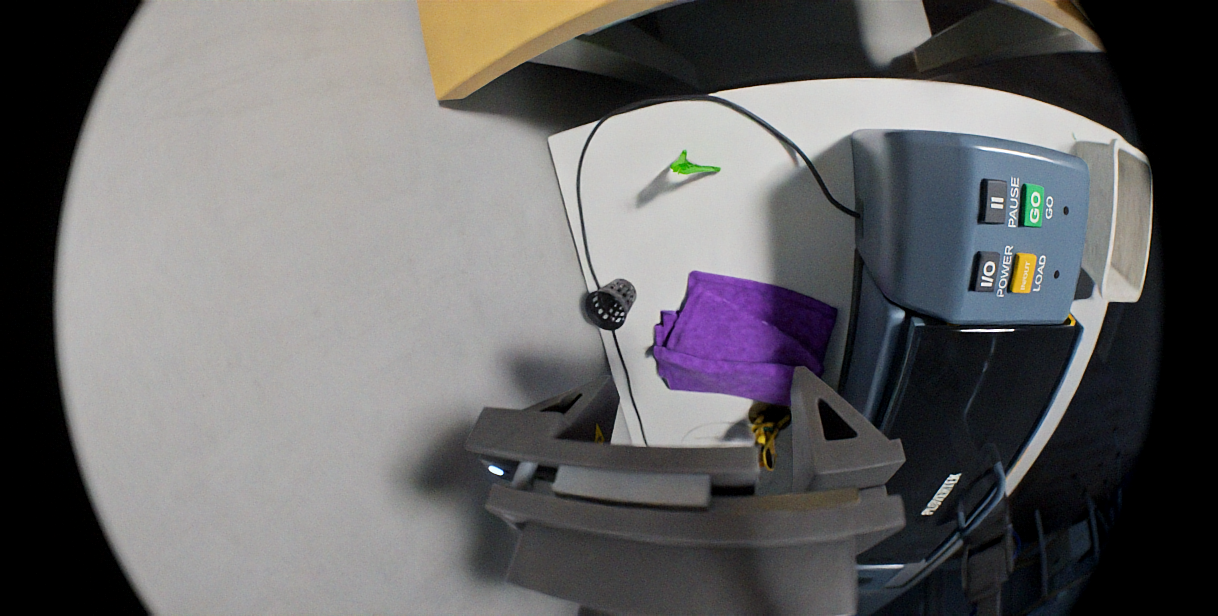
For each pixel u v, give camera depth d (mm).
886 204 147
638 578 56
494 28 172
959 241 105
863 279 220
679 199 320
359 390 192
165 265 67
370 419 198
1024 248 78
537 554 65
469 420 281
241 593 62
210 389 94
